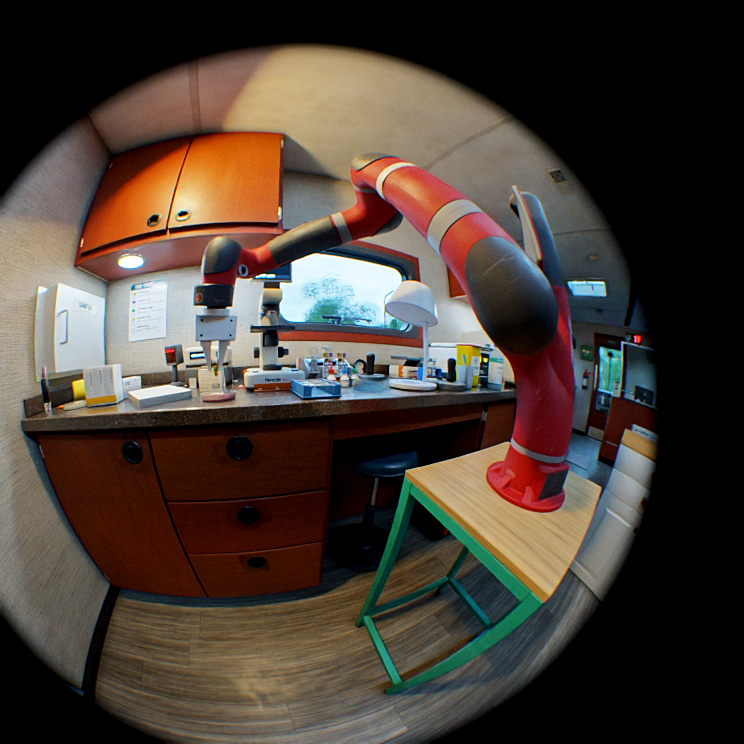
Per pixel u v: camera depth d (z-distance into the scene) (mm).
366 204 348
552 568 90
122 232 486
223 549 578
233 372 1018
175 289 878
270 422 539
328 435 566
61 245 346
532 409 243
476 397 640
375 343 1169
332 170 798
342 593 757
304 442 555
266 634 553
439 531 971
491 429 765
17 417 292
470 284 190
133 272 750
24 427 312
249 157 509
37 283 299
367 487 1285
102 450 434
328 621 616
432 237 209
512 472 275
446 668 137
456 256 187
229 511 552
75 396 502
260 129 459
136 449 456
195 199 527
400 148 508
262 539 598
